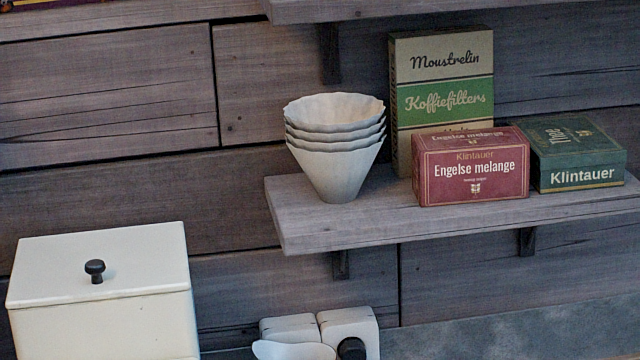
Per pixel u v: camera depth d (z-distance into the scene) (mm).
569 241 1590
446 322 1596
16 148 1402
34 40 1363
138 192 1453
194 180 1460
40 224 1446
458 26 1409
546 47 1473
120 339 1195
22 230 1445
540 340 1637
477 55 1396
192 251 1498
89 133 1412
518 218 1329
